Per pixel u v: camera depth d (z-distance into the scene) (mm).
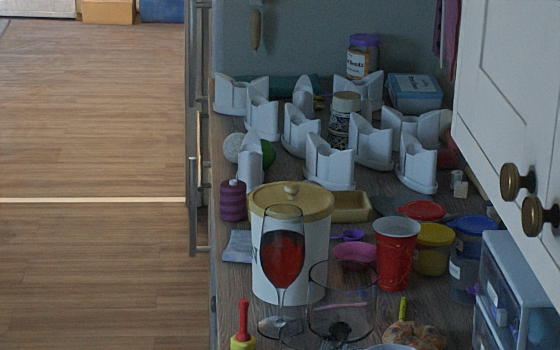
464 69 1328
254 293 1871
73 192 4511
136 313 3631
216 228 2100
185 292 3772
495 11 1206
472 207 2229
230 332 1751
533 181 1053
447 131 2534
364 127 2431
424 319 1809
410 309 1838
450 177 2370
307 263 1812
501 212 1171
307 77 2675
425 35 2979
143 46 6475
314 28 2946
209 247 3236
